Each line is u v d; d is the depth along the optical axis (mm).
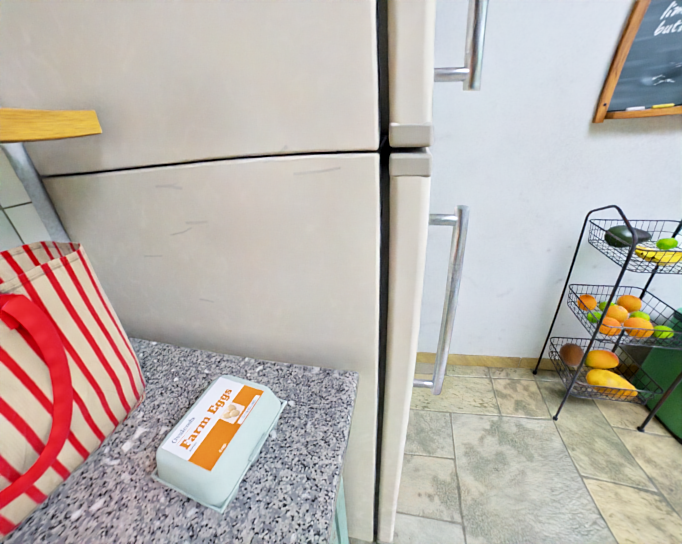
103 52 374
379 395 574
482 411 1348
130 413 433
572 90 980
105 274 575
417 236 404
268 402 379
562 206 1161
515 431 1238
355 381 481
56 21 369
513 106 1045
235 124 385
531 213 1204
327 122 362
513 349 1522
